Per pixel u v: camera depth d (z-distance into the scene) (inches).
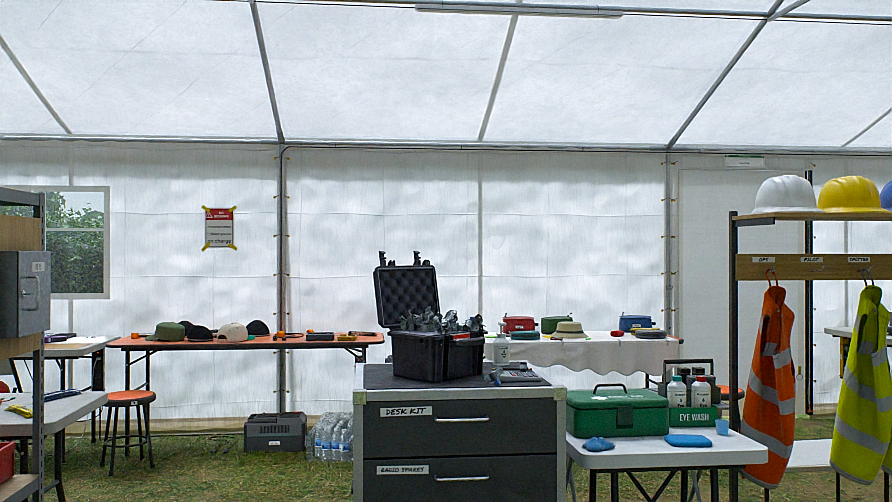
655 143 233.76
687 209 233.18
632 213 231.44
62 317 213.14
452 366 92.38
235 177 218.44
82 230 213.56
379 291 95.59
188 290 216.86
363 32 177.15
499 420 86.13
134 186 215.29
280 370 218.16
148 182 215.81
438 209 224.79
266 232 219.27
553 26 177.63
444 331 91.22
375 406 84.61
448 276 224.93
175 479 173.82
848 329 228.82
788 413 104.60
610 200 230.55
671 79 200.75
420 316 93.50
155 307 215.89
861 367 110.40
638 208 231.64
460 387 86.86
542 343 197.84
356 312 221.95
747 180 235.44
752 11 173.48
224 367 217.79
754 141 234.89
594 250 229.90
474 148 226.05
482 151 224.87
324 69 190.33
